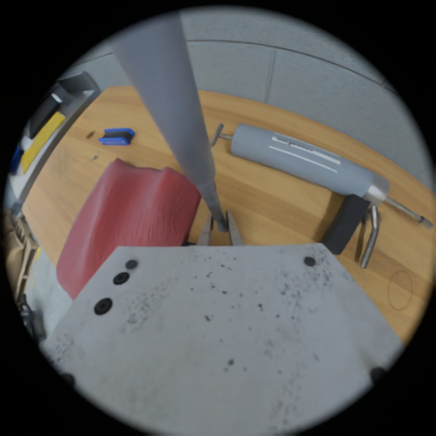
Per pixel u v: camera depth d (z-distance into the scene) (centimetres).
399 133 17.5
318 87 20.3
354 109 19.9
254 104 28.9
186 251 7.7
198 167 5.8
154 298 5.2
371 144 23.4
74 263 24.2
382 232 20.0
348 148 24.2
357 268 19.3
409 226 19.4
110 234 24.0
